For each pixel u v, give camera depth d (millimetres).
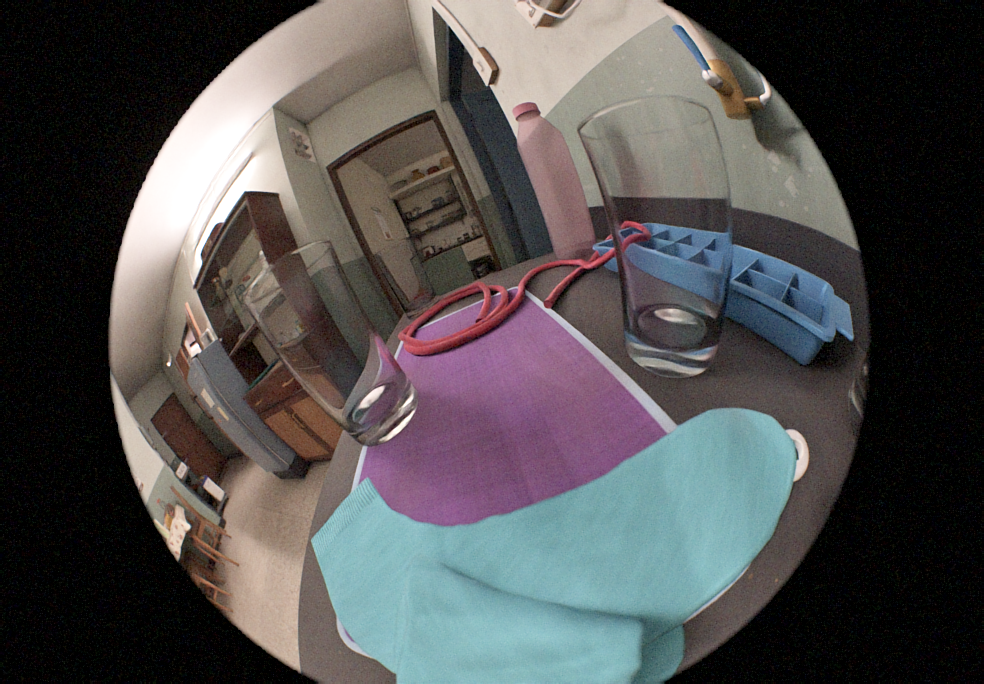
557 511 59
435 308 314
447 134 1108
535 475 77
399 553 56
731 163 64
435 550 57
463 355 179
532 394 116
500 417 111
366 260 1495
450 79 630
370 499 84
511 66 217
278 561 422
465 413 122
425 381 167
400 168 2896
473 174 1267
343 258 1237
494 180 1264
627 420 79
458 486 83
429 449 107
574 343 138
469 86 880
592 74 119
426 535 63
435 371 174
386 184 2930
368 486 92
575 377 114
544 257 374
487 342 183
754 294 57
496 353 164
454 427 116
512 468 83
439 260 3382
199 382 526
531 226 1433
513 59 191
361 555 55
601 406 91
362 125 913
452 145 1163
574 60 113
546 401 108
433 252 3444
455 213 3365
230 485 1135
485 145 1194
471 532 61
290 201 745
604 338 134
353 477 105
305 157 829
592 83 135
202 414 1260
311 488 1040
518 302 216
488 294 266
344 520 73
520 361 145
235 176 439
